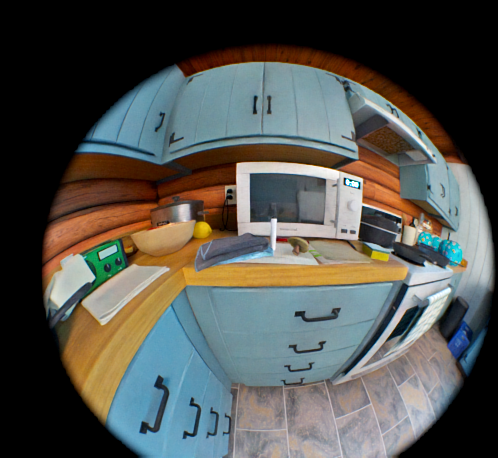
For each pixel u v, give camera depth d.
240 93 0.217
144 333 0.122
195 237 0.510
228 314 0.326
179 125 0.269
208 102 0.225
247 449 0.251
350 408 0.435
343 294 0.309
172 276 0.209
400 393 0.349
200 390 0.256
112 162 0.145
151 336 0.153
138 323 0.115
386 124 0.203
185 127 0.283
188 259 0.286
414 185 0.476
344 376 0.519
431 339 0.598
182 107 0.207
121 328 0.083
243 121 0.308
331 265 0.255
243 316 0.329
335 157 0.479
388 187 0.683
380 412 0.305
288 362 0.451
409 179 0.502
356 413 0.383
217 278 0.253
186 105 0.206
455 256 0.244
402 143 0.268
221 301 0.307
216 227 0.797
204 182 0.691
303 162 0.632
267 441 0.313
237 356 0.423
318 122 0.304
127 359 0.076
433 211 0.546
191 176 0.656
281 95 0.232
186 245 0.422
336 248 0.348
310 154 0.505
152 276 0.187
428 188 0.353
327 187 0.381
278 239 0.430
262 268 0.246
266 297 0.304
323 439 0.279
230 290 0.296
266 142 0.376
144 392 0.085
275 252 0.325
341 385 0.619
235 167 0.659
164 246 0.284
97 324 0.066
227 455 0.188
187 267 0.243
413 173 0.432
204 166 0.623
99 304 0.090
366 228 0.541
